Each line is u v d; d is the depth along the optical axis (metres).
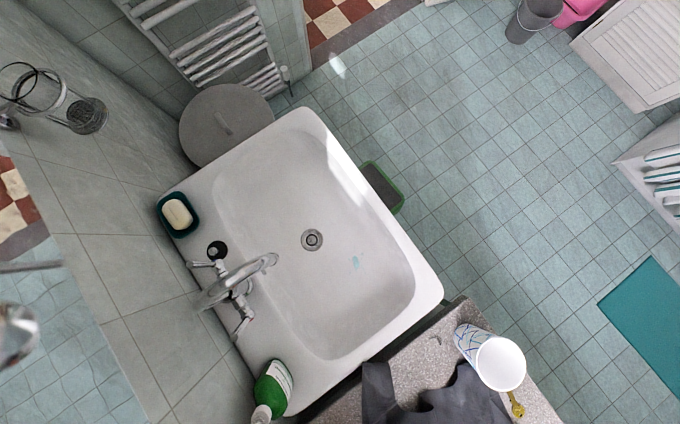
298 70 1.470
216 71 1.044
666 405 1.280
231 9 0.945
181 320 0.446
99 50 0.805
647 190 1.388
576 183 1.461
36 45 0.573
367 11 1.637
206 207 0.577
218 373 0.446
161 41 0.823
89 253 0.368
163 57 0.943
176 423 0.327
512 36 1.565
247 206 0.704
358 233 0.701
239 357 0.526
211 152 0.940
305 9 1.638
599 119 1.525
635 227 1.421
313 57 1.584
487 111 1.532
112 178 0.520
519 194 1.450
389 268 0.671
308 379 0.521
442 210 1.434
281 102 1.536
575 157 1.485
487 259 1.392
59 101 0.371
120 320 0.346
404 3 1.647
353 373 0.591
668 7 1.176
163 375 0.352
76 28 0.727
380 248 0.681
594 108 1.535
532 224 1.423
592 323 1.341
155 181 0.671
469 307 0.544
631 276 1.374
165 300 0.442
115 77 0.873
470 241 1.407
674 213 1.220
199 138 0.948
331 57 1.584
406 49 1.595
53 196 0.373
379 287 0.668
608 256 1.396
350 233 0.703
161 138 0.902
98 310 0.328
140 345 0.350
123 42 0.826
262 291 0.549
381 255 0.683
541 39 1.608
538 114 1.527
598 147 1.495
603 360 1.312
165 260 0.508
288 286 0.661
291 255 0.695
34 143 0.402
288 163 0.715
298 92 1.546
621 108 1.535
